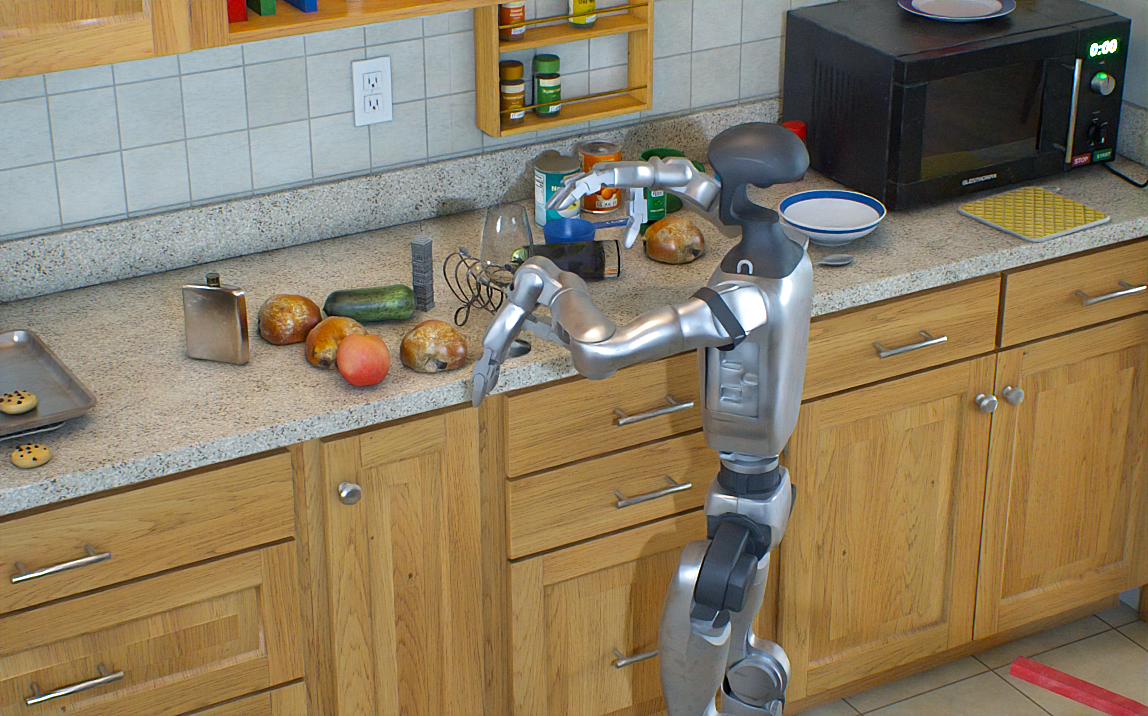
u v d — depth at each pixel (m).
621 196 3.889
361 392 3.162
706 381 3.085
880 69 3.733
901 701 4.047
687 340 2.928
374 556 3.285
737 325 2.944
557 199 3.305
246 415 3.095
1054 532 4.032
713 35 3.959
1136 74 4.015
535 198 3.741
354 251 3.655
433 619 3.385
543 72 3.748
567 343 2.988
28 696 3.071
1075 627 4.281
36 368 3.194
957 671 4.139
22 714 3.085
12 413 3.049
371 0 3.333
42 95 3.375
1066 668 4.149
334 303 3.352
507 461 3.343
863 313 3.587
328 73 3.602
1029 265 3.756
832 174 3.927
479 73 3.722
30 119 3.380
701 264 3.600
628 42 3.868
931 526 3.863
